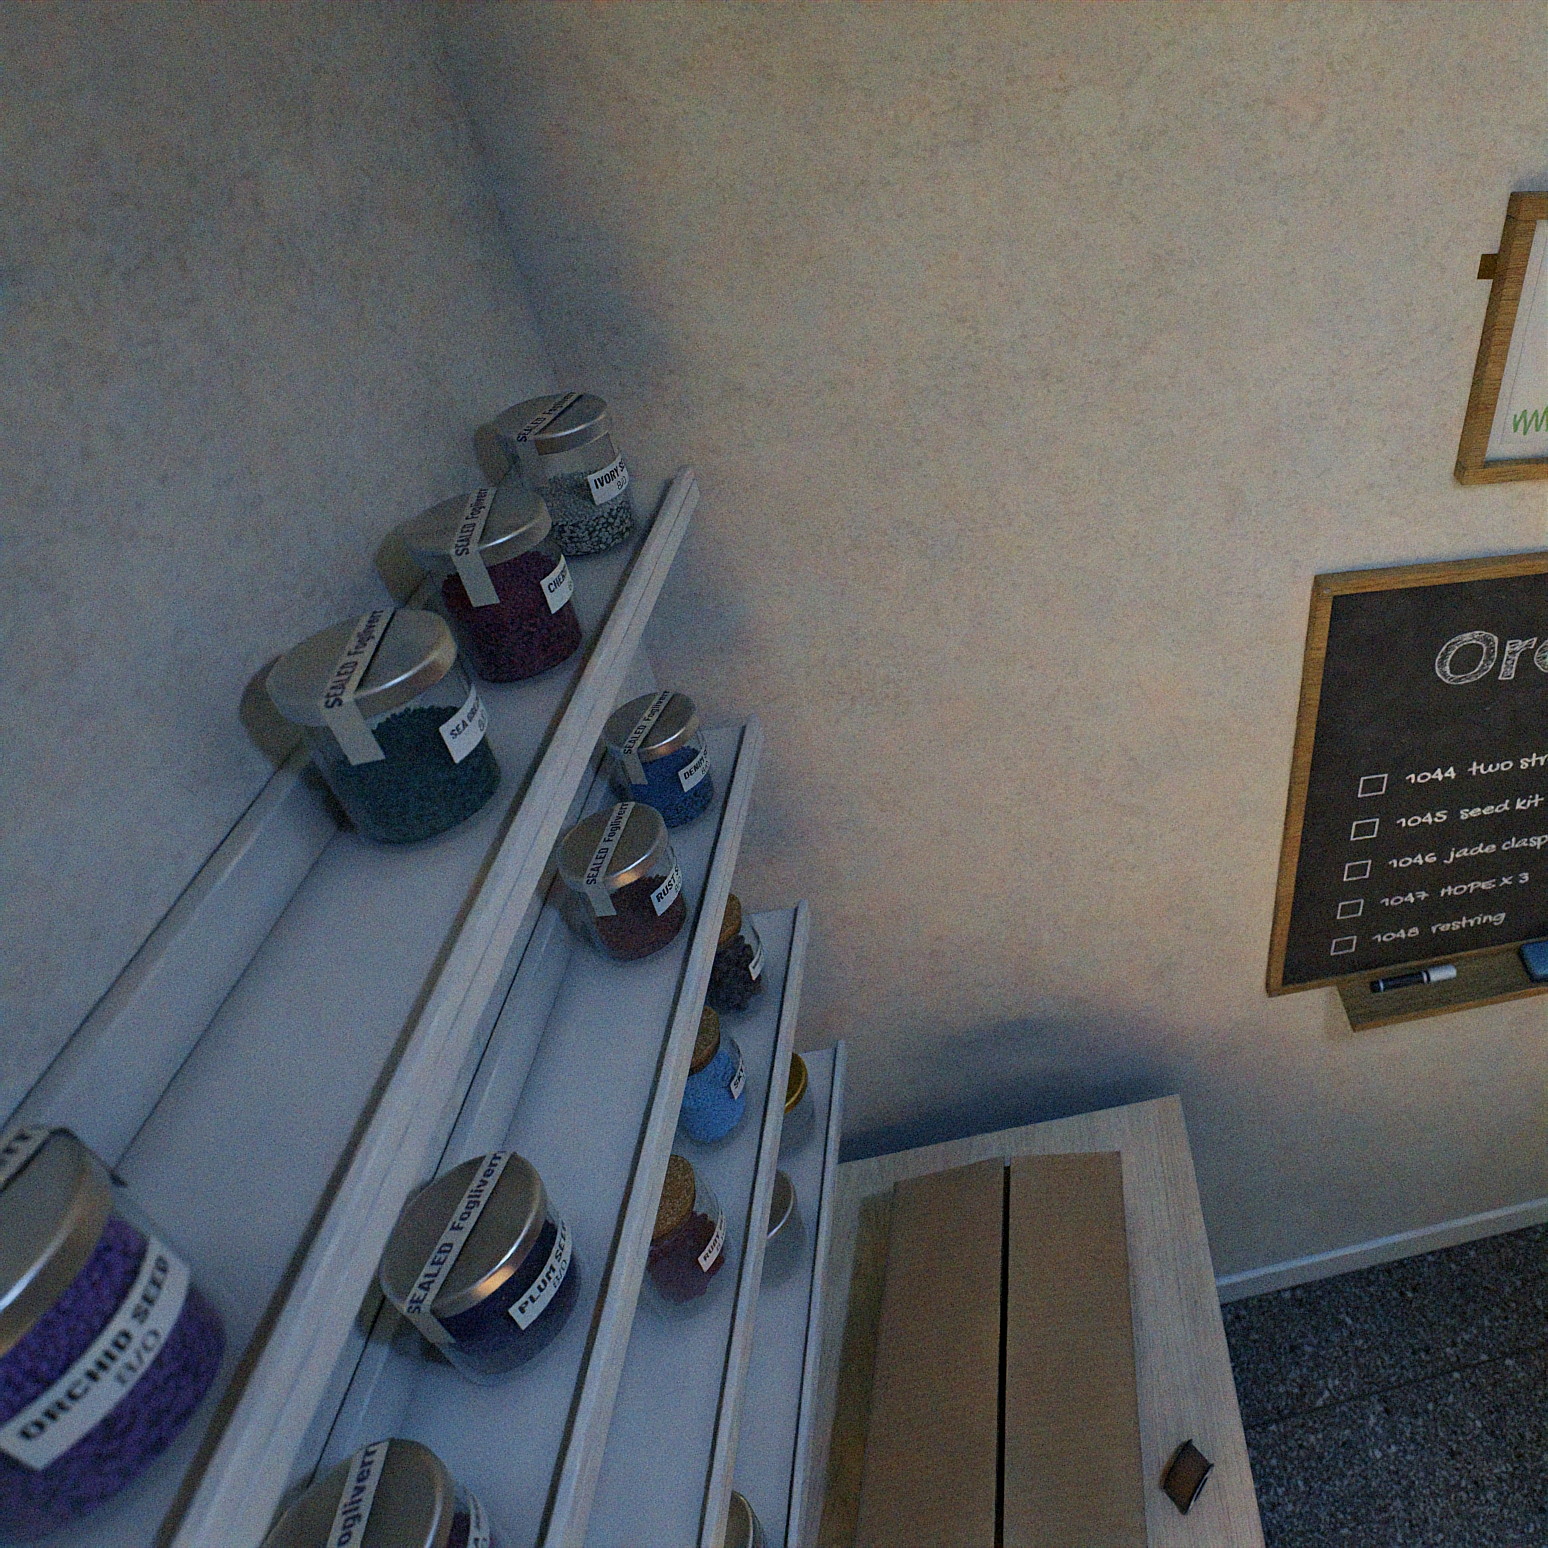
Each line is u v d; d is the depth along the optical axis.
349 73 0.539
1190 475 0.935
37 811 0.337
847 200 0.743
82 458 0.363
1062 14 0.709
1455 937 1.418
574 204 0.705
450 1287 0.447
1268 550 1.001
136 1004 0.353
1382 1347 1.868
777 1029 0.904
